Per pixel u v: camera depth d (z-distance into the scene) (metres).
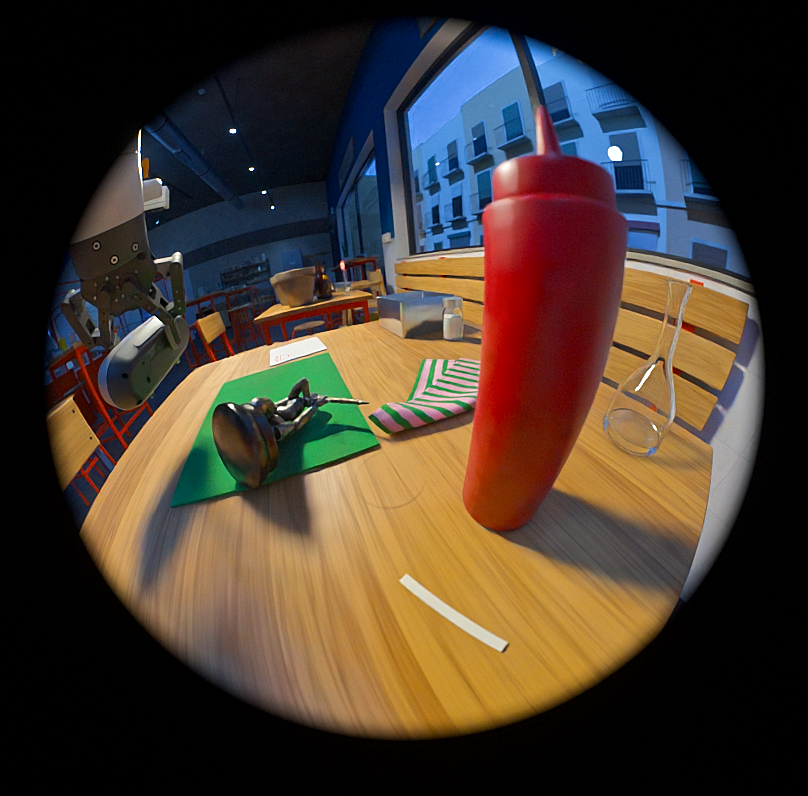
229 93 0.912
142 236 0.081
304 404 0.222
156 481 0.134
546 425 0.070
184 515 0.111
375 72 0.978
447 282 1.238
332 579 0.092
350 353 0.399
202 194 3.331
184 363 3.156
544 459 0.077
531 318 0.059
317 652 0.053
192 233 4.242
